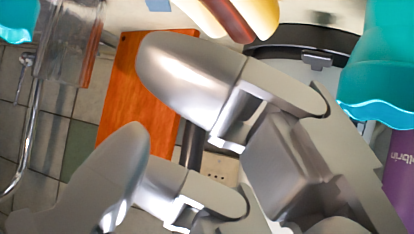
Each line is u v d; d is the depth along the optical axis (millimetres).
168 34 101
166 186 131
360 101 187
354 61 204
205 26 235
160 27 434
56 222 74
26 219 71
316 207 94
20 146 808
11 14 171
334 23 286
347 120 98
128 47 481
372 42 193
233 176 633
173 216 139
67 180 759
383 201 77
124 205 93
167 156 403
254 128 106
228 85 94
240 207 134
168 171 135
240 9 194
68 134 766
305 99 97
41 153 784
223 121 102
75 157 756
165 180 133
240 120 116
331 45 297
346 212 76
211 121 101
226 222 127
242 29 227
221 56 99
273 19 213
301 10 277
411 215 405
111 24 465
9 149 814
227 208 131
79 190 82
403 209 410
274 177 88
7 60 839
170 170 136
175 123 405
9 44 834
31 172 788
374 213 73
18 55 828
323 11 267
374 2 204
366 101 183
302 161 82
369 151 90
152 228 698
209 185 136
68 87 775
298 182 80
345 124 96
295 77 318
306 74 313
